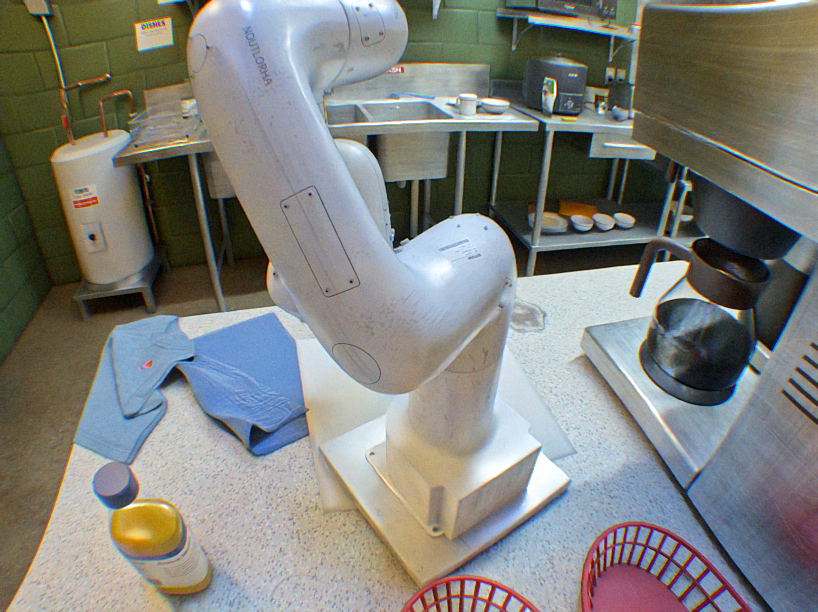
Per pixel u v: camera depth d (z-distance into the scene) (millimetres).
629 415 570
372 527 449
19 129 1996
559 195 3047
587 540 425
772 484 326
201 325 729
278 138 223
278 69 216
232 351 676
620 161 2994
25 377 1840
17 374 1853
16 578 1095
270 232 249
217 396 573
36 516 1261
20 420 1614
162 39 1987
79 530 405
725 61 325
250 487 483
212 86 225
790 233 375
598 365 622
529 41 2422
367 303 244
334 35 255
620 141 2160
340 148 382
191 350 644
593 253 2899
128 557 318
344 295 245
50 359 1964
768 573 330
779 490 319
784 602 319
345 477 482
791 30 269
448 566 395
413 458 415
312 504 470
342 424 564
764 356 602
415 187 2715
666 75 403
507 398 604
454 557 403
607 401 593
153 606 350
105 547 394
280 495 477
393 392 278
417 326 255
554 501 470
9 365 1903
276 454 524
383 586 393
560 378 634
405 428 442
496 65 2477
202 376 591
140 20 1897
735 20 306
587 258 2840
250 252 2795
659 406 514
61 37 1825
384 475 479
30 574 360
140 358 642
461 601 359
